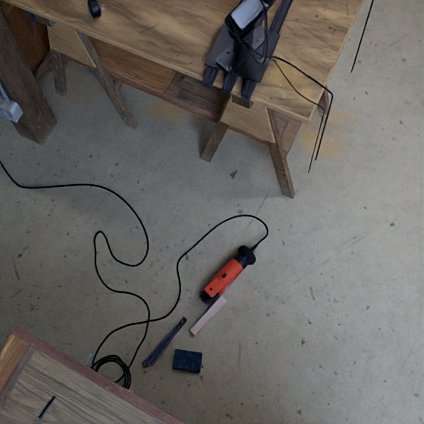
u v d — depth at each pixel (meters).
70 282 2.299
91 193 2.455
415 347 2.119
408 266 2.245
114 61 2.370
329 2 1.905
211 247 2.324
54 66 2.447
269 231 2.338
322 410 2.050
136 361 2.158
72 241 2.370
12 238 2.391
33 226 2.408
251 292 2.240
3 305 2.276
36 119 2.428
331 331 2.161
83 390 1.314
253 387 2.096
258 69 1.767
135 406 1.252
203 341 2.174
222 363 2.137
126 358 2.165
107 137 2.564
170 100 2.302
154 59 1.857
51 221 2.413
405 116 2.519
